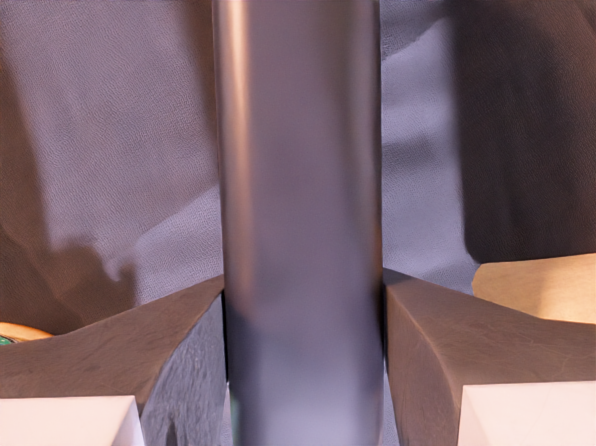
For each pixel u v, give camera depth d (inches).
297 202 3.19
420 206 5.90
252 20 3.07
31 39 5.48
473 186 5.91
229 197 3.26
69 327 5.82
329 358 3.30
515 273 5.70
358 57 3.15
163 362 2.13
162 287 5.80
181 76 5.61
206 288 3.62
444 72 5.74
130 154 5.66
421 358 2.40
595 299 5.21
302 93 3.12
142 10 5.52
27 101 5.54
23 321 5.76
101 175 5.65
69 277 5.74
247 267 3.24
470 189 5.92
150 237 5.72
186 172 5.70
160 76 5.60
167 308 3.07
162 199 5.70
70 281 5.74
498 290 5.67
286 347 3.28
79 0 5.47
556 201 5.97
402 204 5.89
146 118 5.64
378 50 3.30
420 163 5.85
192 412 2.56
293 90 3.12
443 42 5.68
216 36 3.21
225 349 3.57
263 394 3.31
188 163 5.70
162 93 5.62
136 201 5.69
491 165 5.90
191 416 2.54
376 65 3.27
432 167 5.87
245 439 3.40
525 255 6.03
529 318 2.56
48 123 5.57
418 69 5.71
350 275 3.26
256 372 3.30
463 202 5.93
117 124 5.63
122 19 5.52
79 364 2.15
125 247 5.70
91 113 5.60
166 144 5.67
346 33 3.11
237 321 3.32
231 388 3.47
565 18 5.77
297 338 3.28
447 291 3.23
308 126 3.15
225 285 3.41
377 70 3.29
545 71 5.79
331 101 3.14
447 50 5.70
